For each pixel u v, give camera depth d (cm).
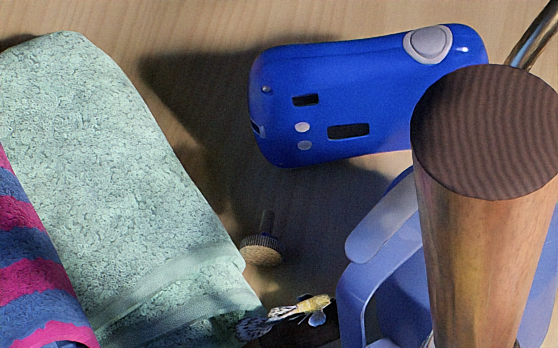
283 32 66.2
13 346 51.7
